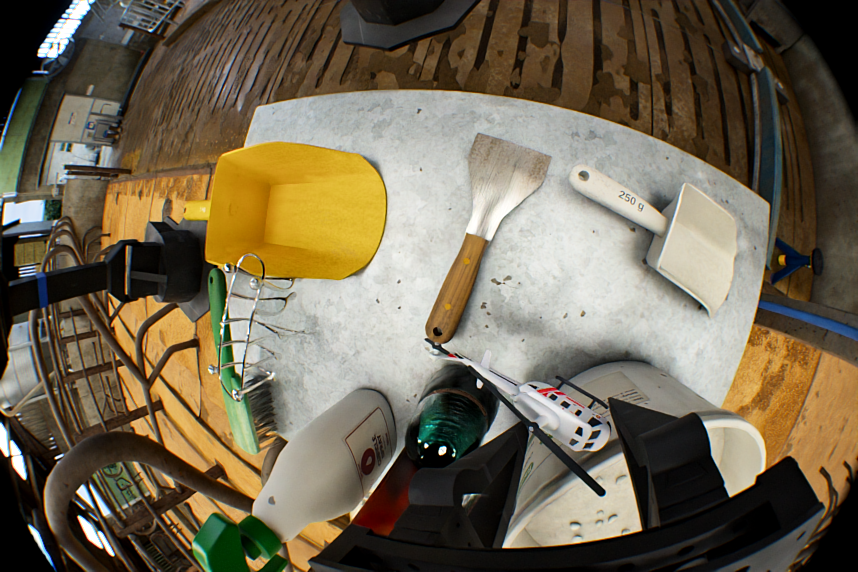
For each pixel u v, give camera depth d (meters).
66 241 1.824
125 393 2.740
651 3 0.577
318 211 0.312
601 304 0.238
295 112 0.313
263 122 0.332
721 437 0.128
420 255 0.285
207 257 0.271
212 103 1.498
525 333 0.263
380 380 0.316
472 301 0.275
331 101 0.295
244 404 0.327
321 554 0.067
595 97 0.835
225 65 1.449
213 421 1.441
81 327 2.104
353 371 0.326
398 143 0.277
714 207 0.150
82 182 1.849
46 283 0.115
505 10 0.860
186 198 1.318
